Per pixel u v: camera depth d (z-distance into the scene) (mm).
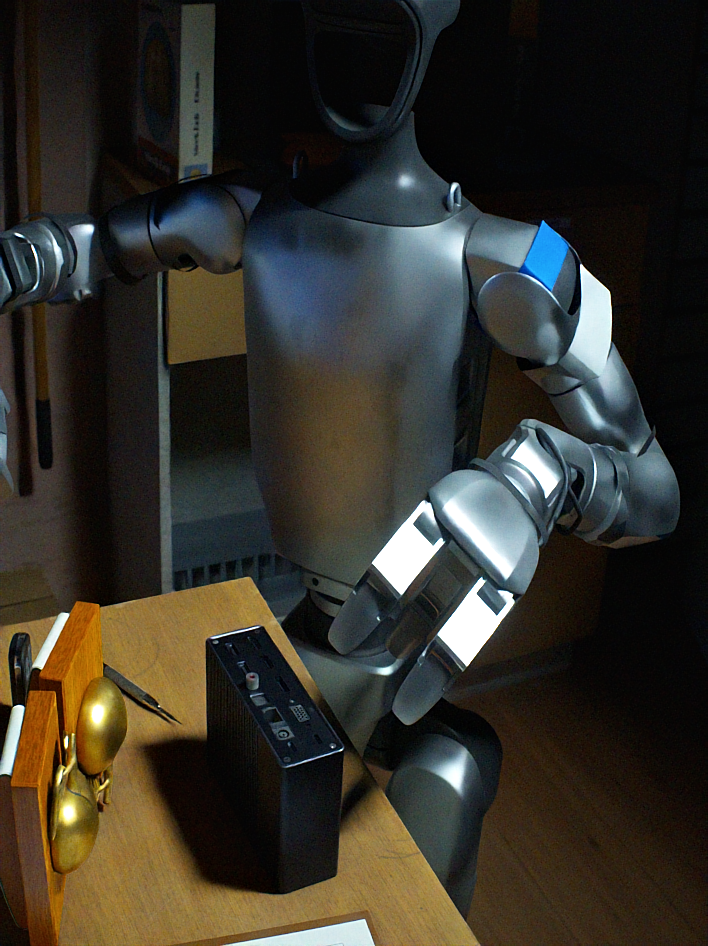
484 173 2023
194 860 779
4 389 2091
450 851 1107
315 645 1143
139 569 2097
